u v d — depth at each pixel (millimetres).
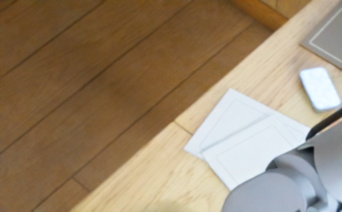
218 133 980
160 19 2045
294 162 652
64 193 1769
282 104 1017
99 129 1861
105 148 1839
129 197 925
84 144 1836
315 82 1026
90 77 1929
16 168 1783
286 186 648
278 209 663
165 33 2025
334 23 1090
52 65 1933
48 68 1927
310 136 699
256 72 1036
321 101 1013
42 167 1793
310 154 653
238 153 967
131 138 1861
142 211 918
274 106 1014
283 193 653
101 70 1944
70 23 2002
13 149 1806
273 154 972
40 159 1802
